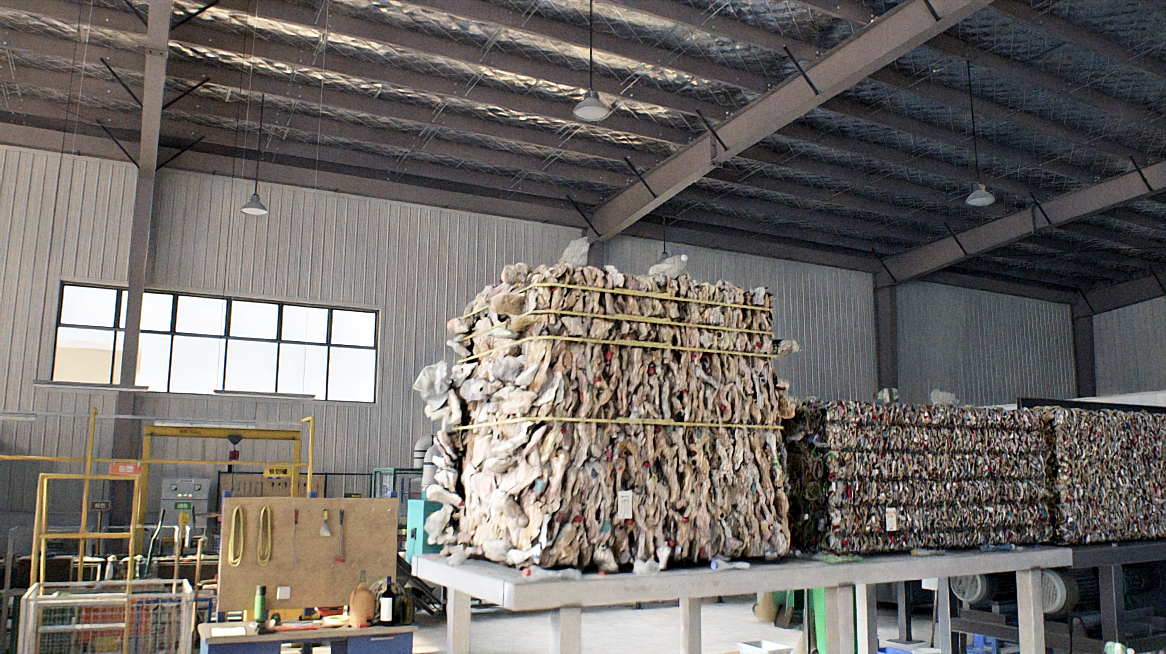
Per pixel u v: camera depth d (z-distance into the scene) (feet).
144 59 45.194
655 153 59.527
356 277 59.594
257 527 21.124
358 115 52.900
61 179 51.917
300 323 58.025
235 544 20.835
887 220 73.749
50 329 50.483
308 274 58.109
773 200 68.748
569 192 65.302
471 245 63.886
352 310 59.741
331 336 58.823
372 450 58.412
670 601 44.883
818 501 15.641
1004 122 53.498
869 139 57.683
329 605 21.636
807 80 45.203
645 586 12.265
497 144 57.577
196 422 35.466
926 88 49.651
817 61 45.572
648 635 35.068
